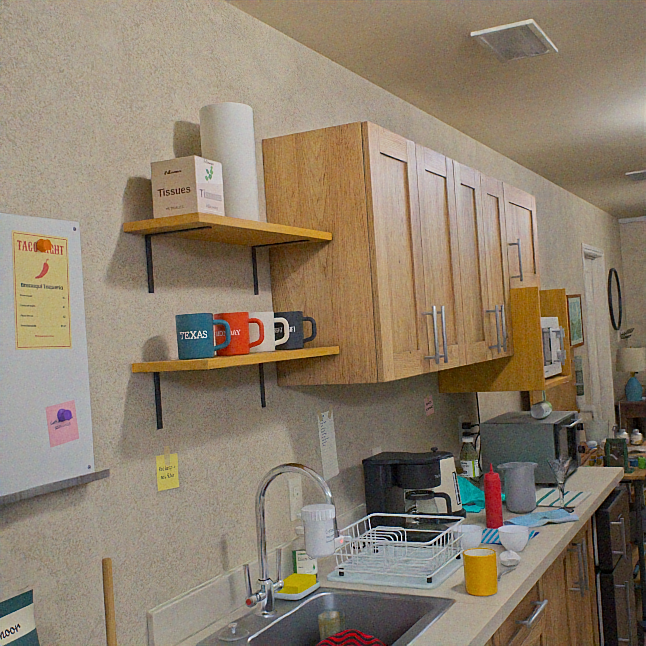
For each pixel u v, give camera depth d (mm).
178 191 1823
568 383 5375
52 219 1642
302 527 2306
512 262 3418
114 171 1827
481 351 2979
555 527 2705
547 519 2739
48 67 1675
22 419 1546
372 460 2620
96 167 1778
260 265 2331
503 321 3100
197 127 2109
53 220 1644
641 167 5307
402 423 3145
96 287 1755
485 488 2748
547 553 2415
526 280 3599
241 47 2315
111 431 1768
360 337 2248
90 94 1776
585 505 2988
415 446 3244
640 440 5271
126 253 1845
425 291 2528
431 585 2152
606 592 3195
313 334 2204
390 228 2341
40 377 1590
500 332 3232
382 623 2108
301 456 2465
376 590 2176
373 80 3066
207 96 2156
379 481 2611
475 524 2813
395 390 3107
